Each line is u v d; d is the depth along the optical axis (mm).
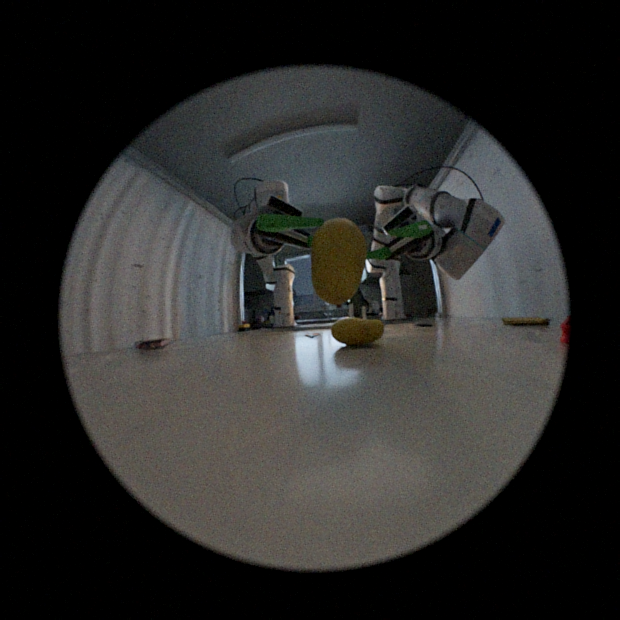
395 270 589
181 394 67
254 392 96
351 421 59
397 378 98
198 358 180
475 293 338
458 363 82
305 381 120
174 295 405
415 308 1602
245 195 934
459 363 81
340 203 1262
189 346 283
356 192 1043
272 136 314
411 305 1614
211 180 560
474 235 97
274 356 214
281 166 663
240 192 867
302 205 1287
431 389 65
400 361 135
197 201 384
